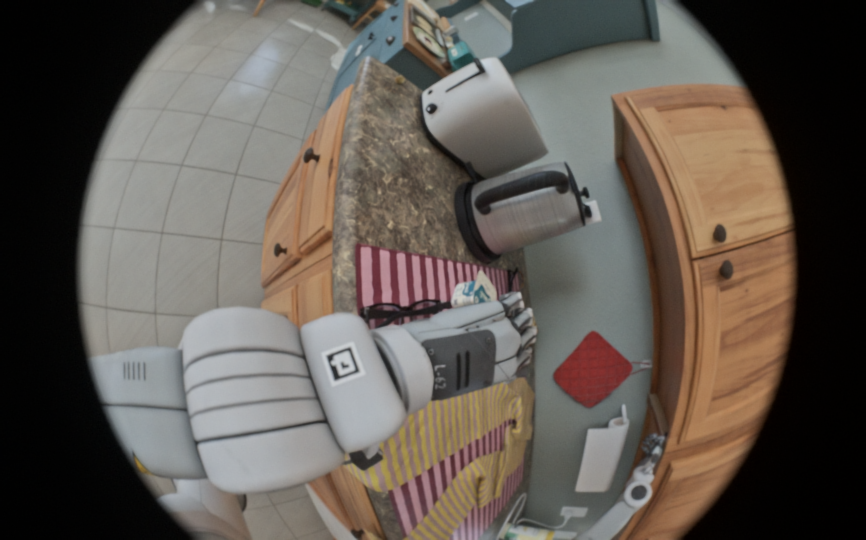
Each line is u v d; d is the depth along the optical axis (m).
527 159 0.448
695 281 0.199
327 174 0.298
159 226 0.406
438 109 0.346
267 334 0.057
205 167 0.587
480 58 0.865
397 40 0.626
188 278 0.532
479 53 0.869
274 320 0.064
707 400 0.131
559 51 0.559
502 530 0.377
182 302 0.494
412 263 0.306
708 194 0.168
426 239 0.339
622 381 0.458
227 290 0.683
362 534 0.238
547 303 0.668
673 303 0.308
